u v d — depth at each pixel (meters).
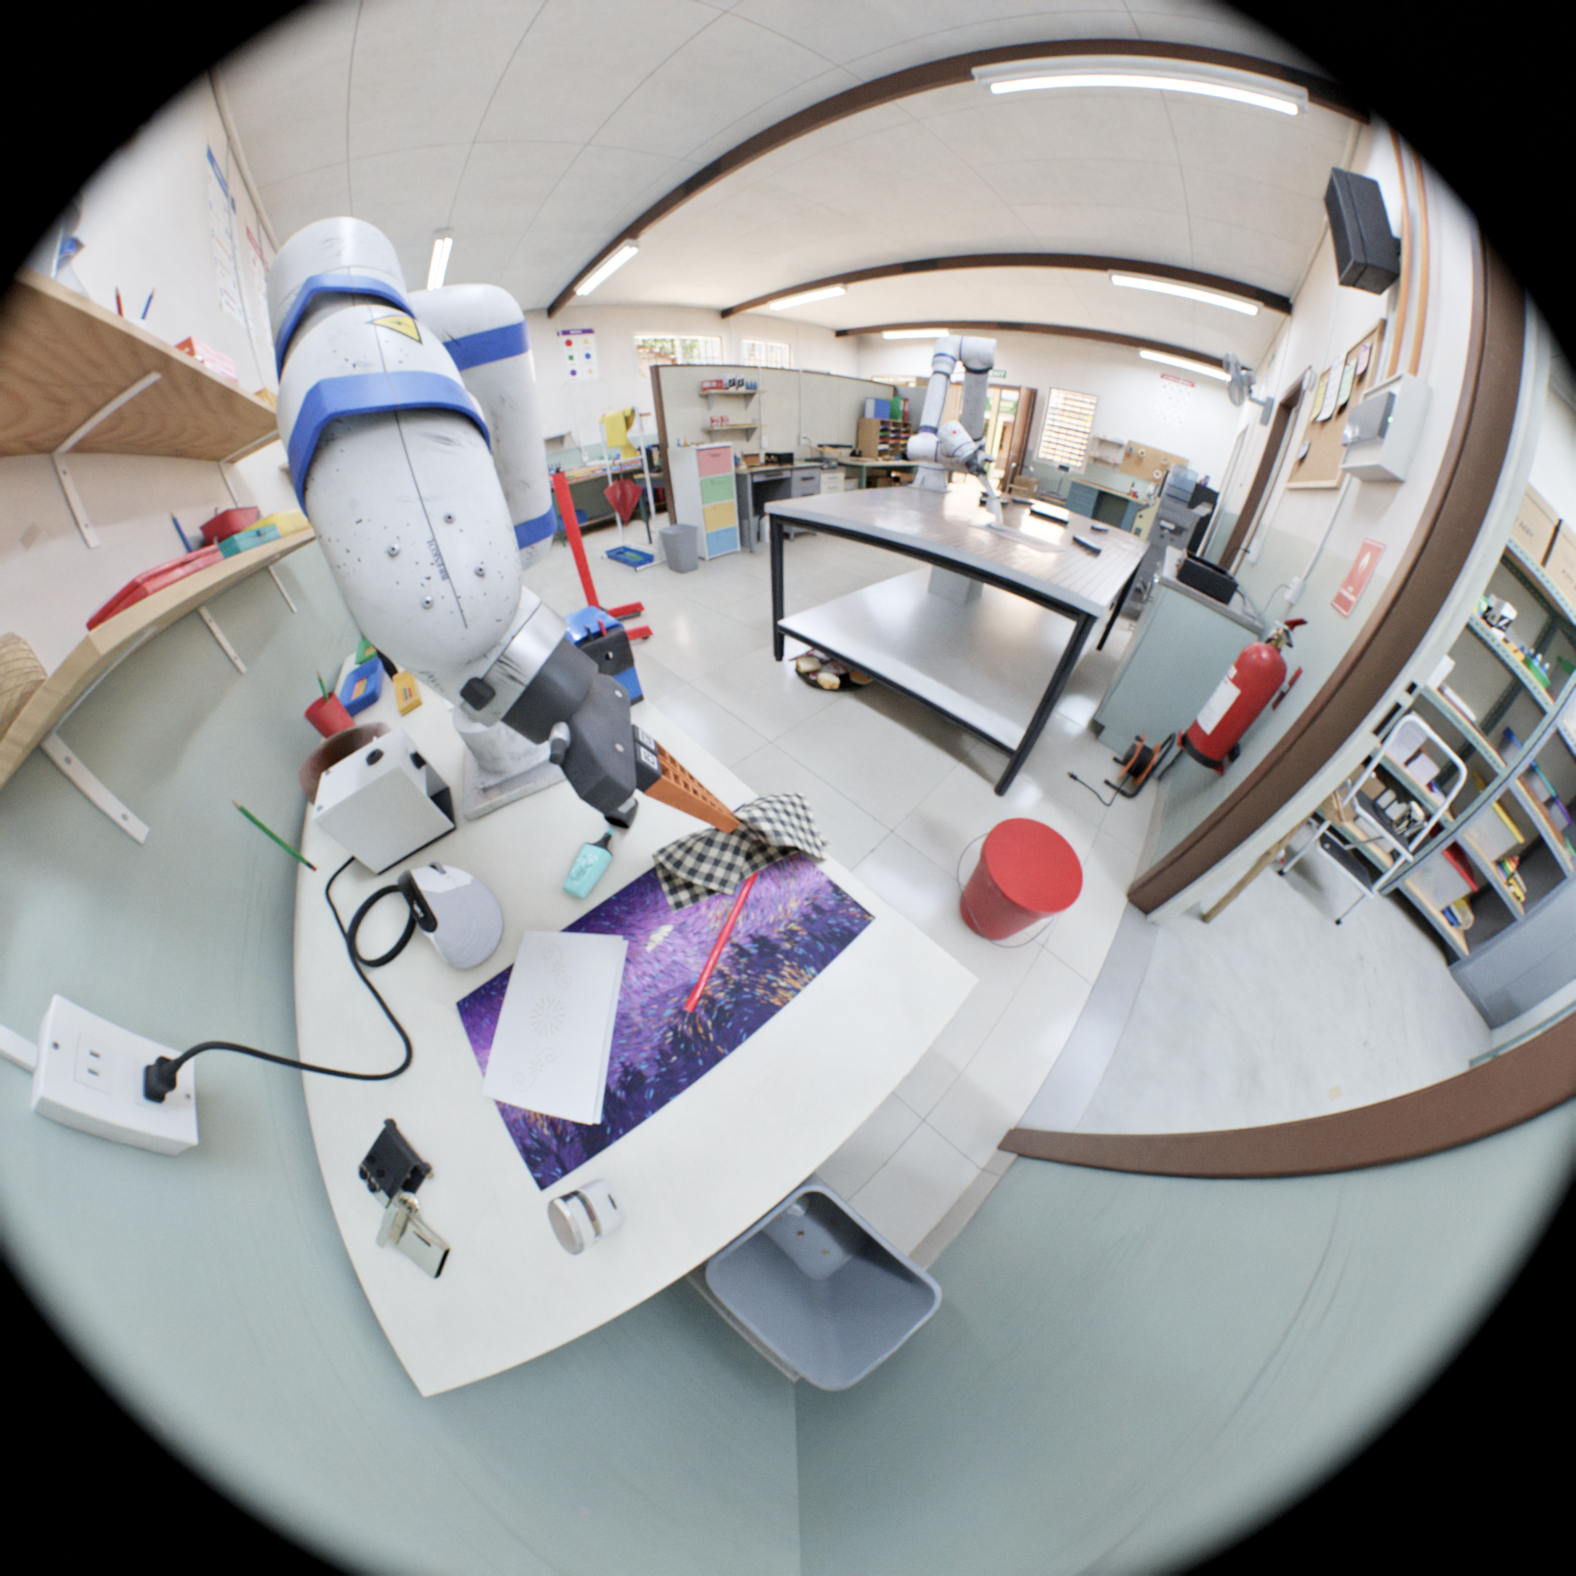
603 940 0.305
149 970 0.097
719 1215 0.178
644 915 0.333
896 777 1.441
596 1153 0.202
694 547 2.922
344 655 0.875
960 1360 0.193
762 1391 0.235
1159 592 1.089
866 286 2.827
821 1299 0.415
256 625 0.434
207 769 0.251
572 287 2.175
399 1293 0.095
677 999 0.283
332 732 0.502
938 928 1.045
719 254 2.089
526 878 0.360
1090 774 1.407
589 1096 0.221
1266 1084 0.517
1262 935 0.826
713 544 3.155
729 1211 0.180
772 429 3.188
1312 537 0.531
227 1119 0.100
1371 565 0.263
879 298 3.168
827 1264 0.507
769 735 1.620
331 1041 0.225
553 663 0.191
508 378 0.192
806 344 4.775
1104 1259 0.208
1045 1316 0.188
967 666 1.532
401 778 0.325
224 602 0.336
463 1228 0.149
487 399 0.203
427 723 0.555
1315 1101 0.399
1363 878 0.638
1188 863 0.807
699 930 0.323
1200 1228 0.144
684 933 0.321
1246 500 1.370
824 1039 0.261
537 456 0.261
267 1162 0.108
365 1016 0.248
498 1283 0.125
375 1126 0.185
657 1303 0.335
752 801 0.378
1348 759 0.371
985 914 0.929
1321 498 0.468
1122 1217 0.245
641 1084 0.238
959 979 0.283
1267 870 0.986
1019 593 0.932
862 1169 0.652
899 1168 0.645
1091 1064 0.728
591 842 0.389
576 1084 0.227
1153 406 2.889
